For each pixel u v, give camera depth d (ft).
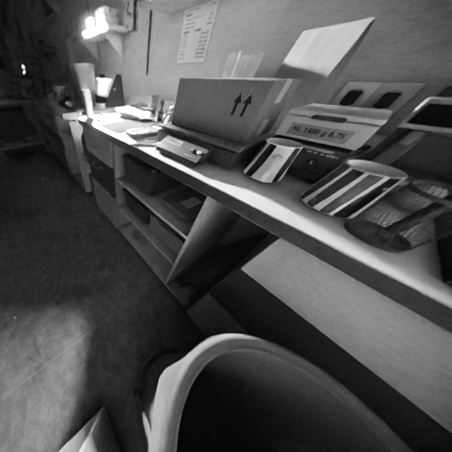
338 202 0.984
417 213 0.789
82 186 6.277
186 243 2.174
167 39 3.204
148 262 3.754
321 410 0.978
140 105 3.739
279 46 2.056
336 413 0.897
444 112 0.887
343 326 1.029
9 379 2.526
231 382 1.829
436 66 1.384
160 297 3.464
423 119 0.941
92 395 2.404
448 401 0.794
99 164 3.607
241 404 1.688
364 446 0.811
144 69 3.700
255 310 1.576
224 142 1.483
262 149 1.300
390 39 1.493
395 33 1.465
